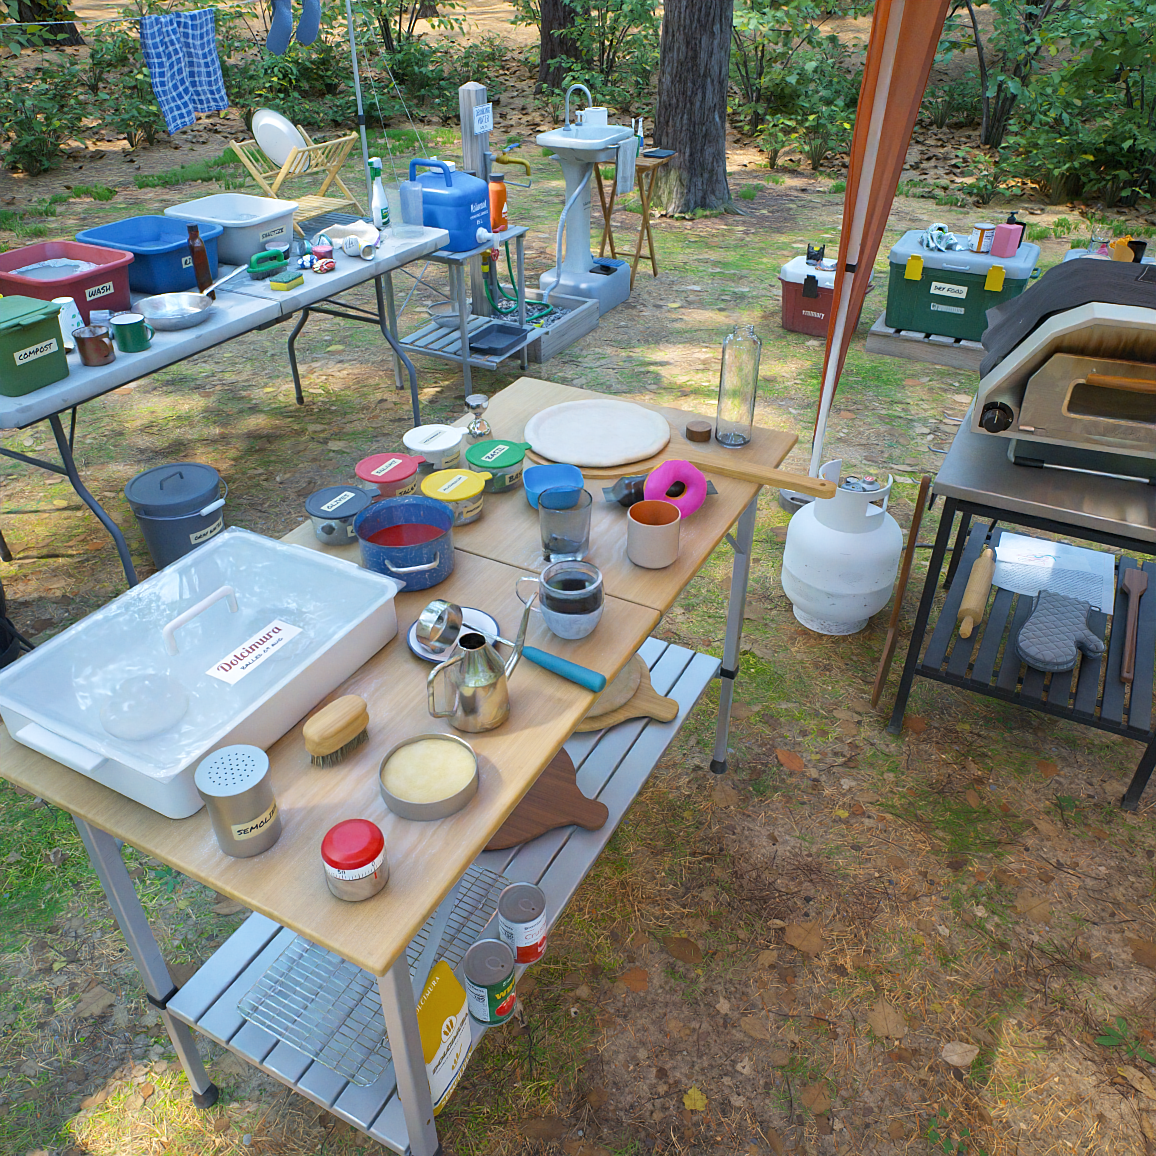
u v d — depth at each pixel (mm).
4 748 1145
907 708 2472
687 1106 1640
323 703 1211
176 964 1866
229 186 7321
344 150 3519
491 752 1139
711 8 6012
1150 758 2104
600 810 1754
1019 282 4109
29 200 7008
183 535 2892
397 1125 1313
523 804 1766
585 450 1761
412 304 5106
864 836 2126
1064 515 1895
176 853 1015
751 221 6523
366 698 1218
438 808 1041
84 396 2382
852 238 2825
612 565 1471
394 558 1374
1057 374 1821
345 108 9433
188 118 3938
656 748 1913
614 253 5510
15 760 1129
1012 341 2032
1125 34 6473
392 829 1042
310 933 937
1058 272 2106
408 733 1166
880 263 5721
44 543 3135
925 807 2198
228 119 9568
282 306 2889
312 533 1549
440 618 1305
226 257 3169
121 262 2696
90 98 10015
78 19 12804
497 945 1423
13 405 2252
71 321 2547
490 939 1429
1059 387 1832
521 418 1909
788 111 8947
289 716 1159
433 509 1477
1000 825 2154
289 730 1170
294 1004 1460
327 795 1083
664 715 1965
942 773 2284
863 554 2533
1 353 2220
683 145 6465
